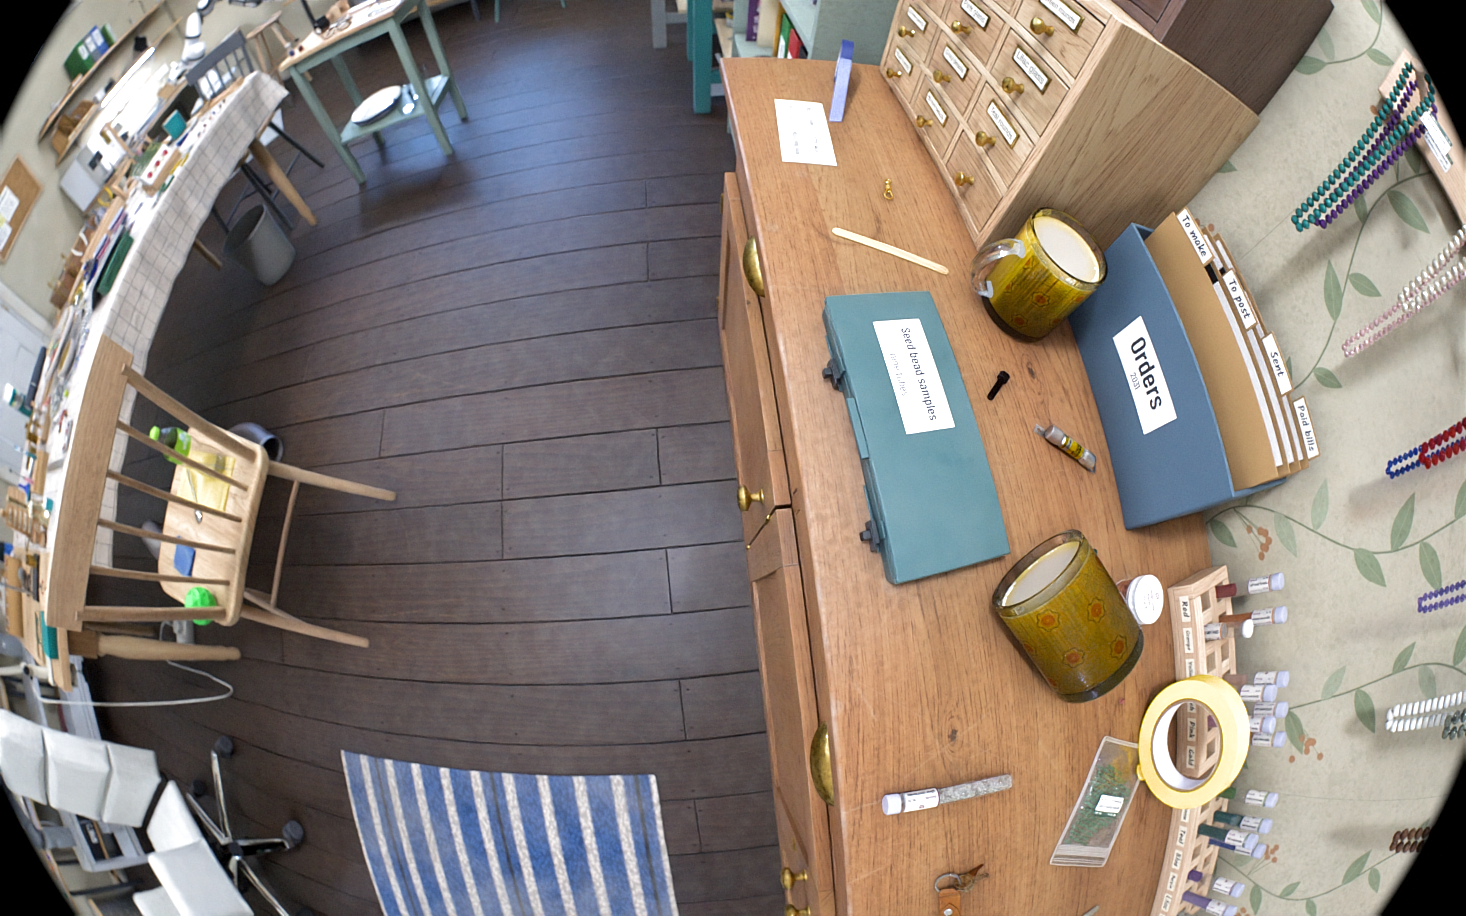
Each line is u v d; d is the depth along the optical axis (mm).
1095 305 352
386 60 1847
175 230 630
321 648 970
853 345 345
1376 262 98
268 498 1079
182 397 1160
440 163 1487
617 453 1170
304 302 1289
